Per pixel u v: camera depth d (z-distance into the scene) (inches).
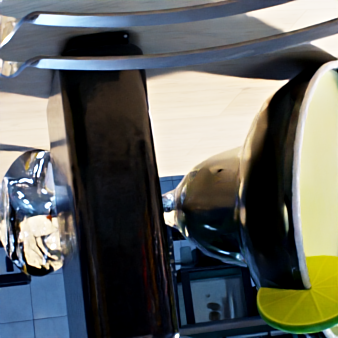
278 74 13.68
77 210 10.33
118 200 10.22
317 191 12.78
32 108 13.78
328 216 13.16
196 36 11.41
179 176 163.75
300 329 10.97
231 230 13.21
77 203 10.33
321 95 13.18
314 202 12.64
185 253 160.46
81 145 10.38
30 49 11.08
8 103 13.33
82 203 10.27
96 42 10.74
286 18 11.17
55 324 152.46
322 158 13.06
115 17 6.53
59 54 11.41
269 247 11.70
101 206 10.20
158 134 16.69
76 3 9.79
